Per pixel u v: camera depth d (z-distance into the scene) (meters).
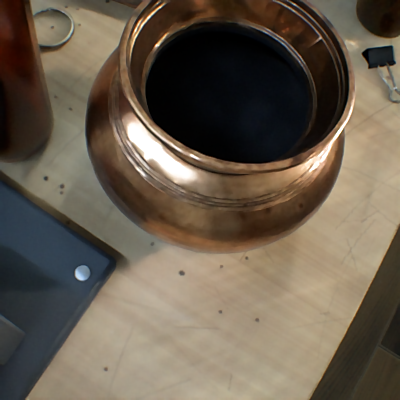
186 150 0.178
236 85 0.282
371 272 0.278
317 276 0.273
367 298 1.204
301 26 0.216
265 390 0.250
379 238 0.286
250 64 0.277
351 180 0.295
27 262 0.240
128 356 0.245
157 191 0.207
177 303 0.257
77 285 0.241
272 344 0.258
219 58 0.277
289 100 0.275
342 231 0.284
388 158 0.304
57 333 0.232
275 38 0.226
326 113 0.206
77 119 0.281
